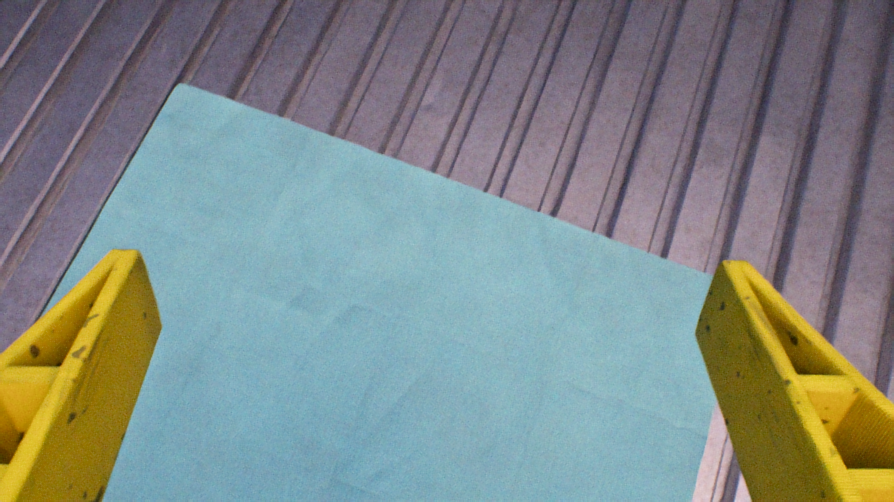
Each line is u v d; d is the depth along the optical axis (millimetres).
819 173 414
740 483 358
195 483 346
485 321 378
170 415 353
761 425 101
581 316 381
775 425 97
